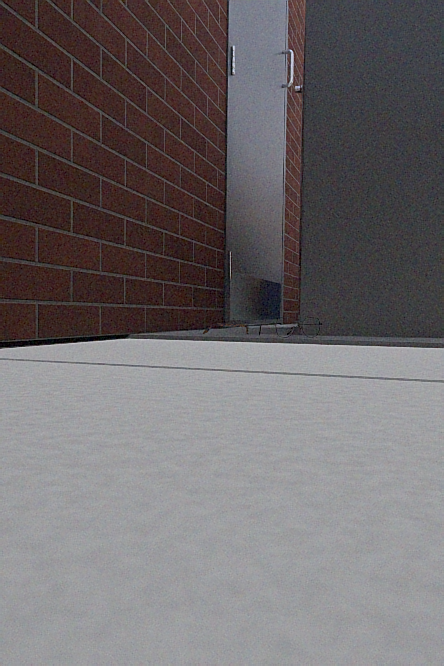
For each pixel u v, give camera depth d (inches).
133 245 54.39
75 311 45.24
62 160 43.07
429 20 53.51
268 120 102.38
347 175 55.20
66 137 43.49
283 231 116.25
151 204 57.92
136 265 55.09
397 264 54.81
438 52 53.50
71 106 44.02
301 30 130.60
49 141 41.48
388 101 54.36
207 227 73.92
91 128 46.82
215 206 76.71
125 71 52.06
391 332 55.14
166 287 61.98
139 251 55.62
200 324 72.33
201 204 71.61
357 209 55.18
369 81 54.55
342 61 54.86
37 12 39.81
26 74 38.85
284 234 118.60
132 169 53.82
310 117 55.53
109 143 49.64
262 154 98.92
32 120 39.58
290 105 121.13
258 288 98.40
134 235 54.54
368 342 45.40
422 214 54.28
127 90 52.51
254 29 92.11
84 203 46.10
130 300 54.09
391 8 53.99
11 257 37.85
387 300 55.08
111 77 49.69
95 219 47.76
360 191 55.08
